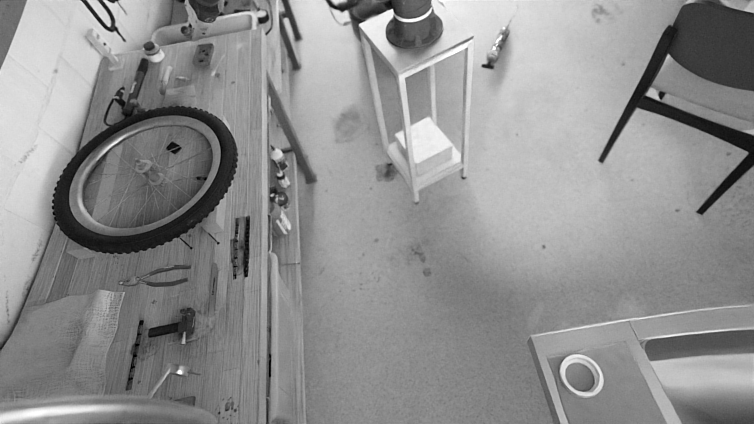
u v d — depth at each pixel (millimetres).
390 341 1913
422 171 2149
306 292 2082
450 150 2132
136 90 1583
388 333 1932
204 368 1055
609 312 1864
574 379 939
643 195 2124
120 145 1464
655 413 895
